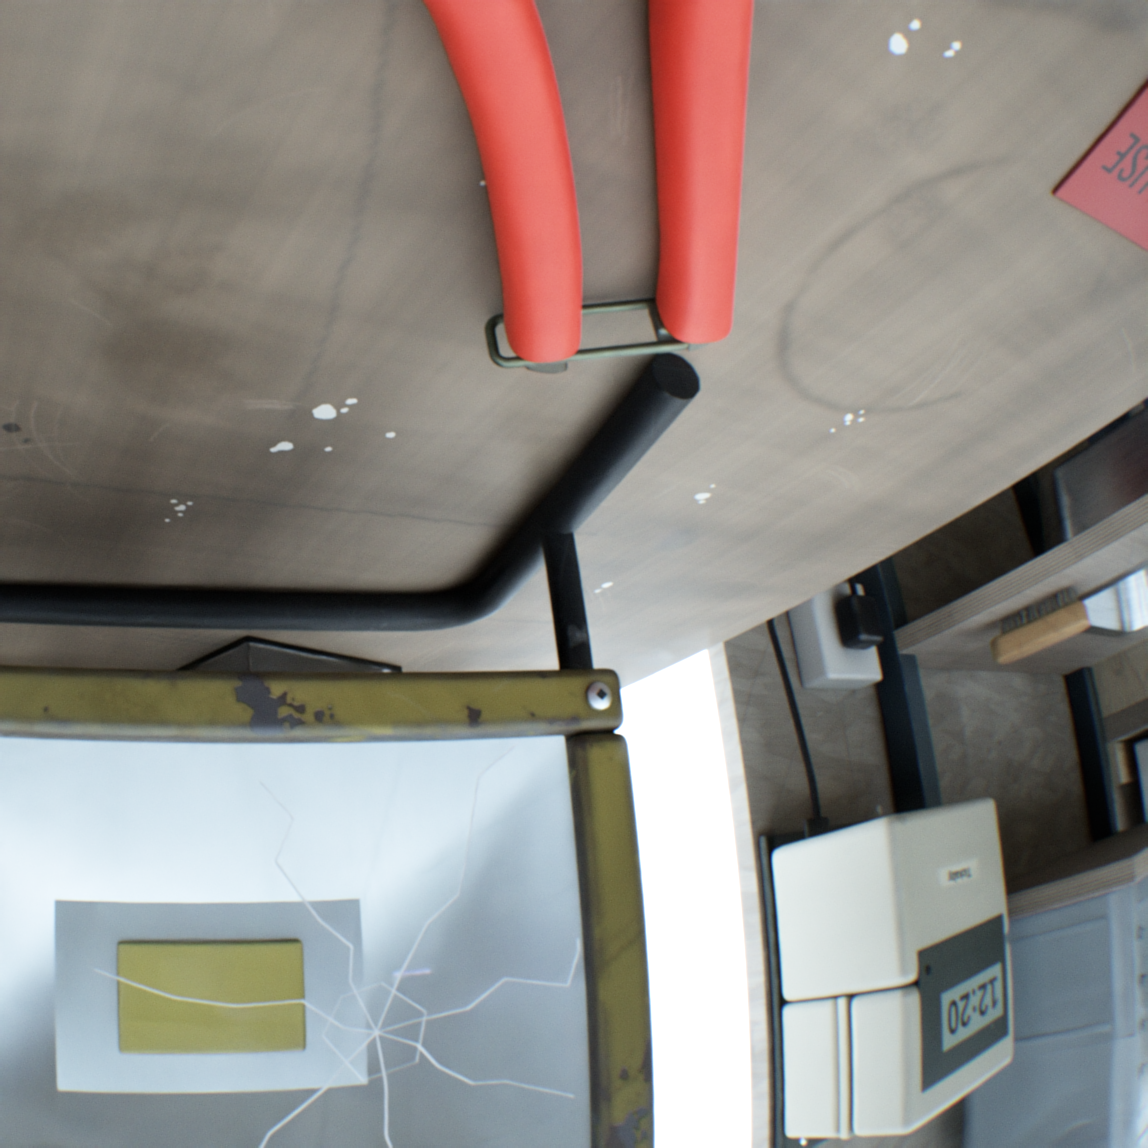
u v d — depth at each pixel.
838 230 0.153
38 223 0.154
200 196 0.150
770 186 0.145
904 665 0.656
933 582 0.791
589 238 0.160
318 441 0.223
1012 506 0.966
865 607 0.629
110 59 0.124
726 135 0.116
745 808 0.575
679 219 0.135
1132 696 0.841
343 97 0.132
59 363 0.191
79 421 0.211
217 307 0.177
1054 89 0.111
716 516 0.267
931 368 0.193
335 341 0.188
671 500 0.256
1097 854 0.552
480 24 0.102
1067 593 0.550
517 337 0.165
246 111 0.134
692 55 0.104
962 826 0.490
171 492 0.243
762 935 0.533
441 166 0.145
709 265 0.142
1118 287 0.156
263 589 0.304
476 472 0.238
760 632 0.645
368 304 0.178
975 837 0.493
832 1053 0.451
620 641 0.370
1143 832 0.574
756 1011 0.517
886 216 0.148
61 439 0.218
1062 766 0.797
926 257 0.157
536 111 0.115
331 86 0.130
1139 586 0.709
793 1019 0.489
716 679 0.625
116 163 0.143
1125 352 0.180
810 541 0.287
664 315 0.163
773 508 0.263
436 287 0.173
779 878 0.535
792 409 0.212
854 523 0.275
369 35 0.121
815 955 0.489
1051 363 0.188
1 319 0.177
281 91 0.131
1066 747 0.816
